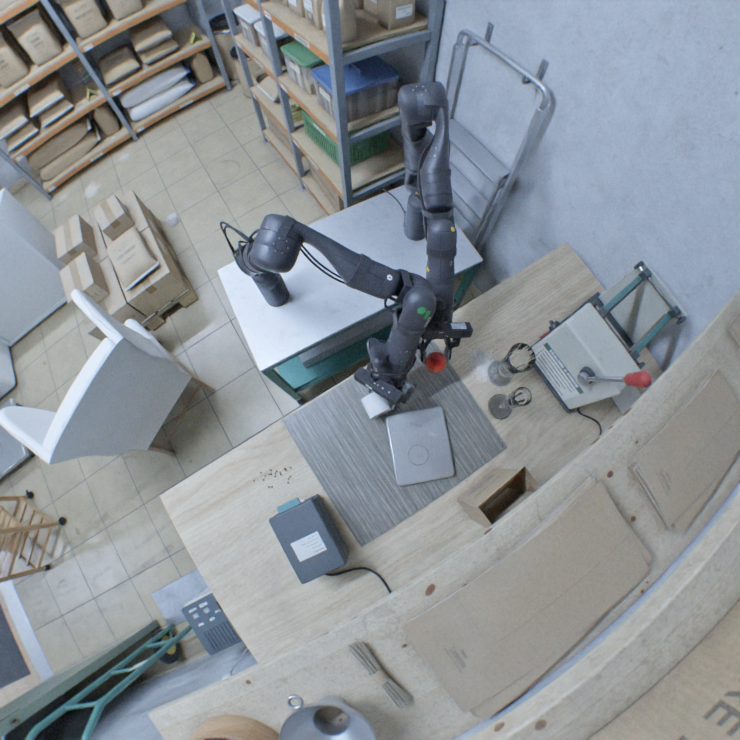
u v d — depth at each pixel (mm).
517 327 1096
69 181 2453
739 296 584
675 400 532
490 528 501
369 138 1624
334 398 1046
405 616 463
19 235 1563
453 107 1279
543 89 837
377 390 867
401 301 775
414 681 435
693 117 574
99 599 1665
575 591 438
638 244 930
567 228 1170
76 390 979
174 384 1642
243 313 1329
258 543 949
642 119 688
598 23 613
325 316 1321
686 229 755
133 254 1692
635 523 484
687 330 911
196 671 1336
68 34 1525
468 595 444
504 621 432
